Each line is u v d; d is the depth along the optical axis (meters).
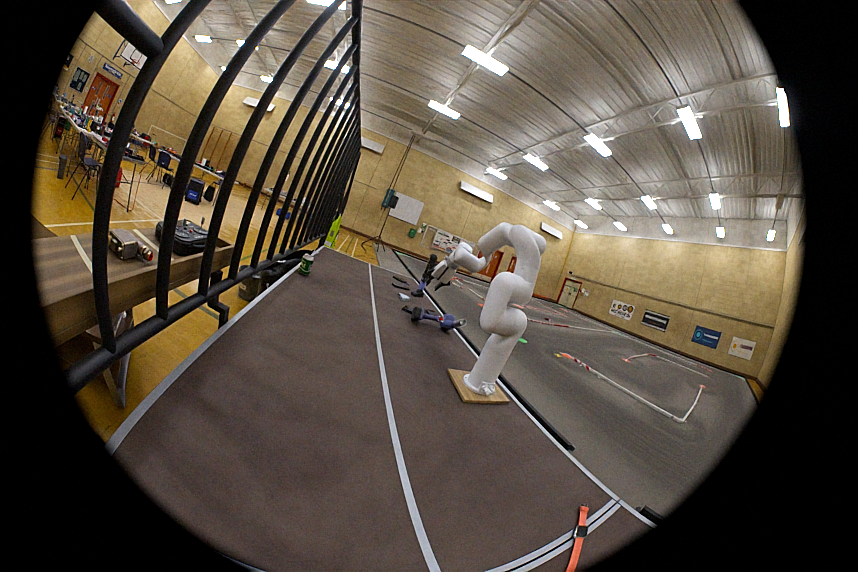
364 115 13.148
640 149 6.421
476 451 0.375
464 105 9.900
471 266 1.074
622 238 12.169
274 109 11.870
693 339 4.917
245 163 11.606
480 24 5.166
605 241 13.556
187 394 0.206
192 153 0.244
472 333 3.661
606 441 1.028
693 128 2.844
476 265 1.075
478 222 14.889
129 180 2.199
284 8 0.263
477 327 4.093
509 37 5.247
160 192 2.917
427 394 0.592
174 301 1.128
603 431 1.199
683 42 1.783
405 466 0.296
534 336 4.545
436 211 14.259
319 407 0.390
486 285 12.038
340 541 0.084
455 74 7.967
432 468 0.303
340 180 1.907
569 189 13.059
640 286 9.676
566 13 3.487
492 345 0.687
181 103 7.799
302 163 0.844
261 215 6.282
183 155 0.234
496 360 0.663
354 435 0.346
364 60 8.821
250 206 0.534
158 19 2.867
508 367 2.620
